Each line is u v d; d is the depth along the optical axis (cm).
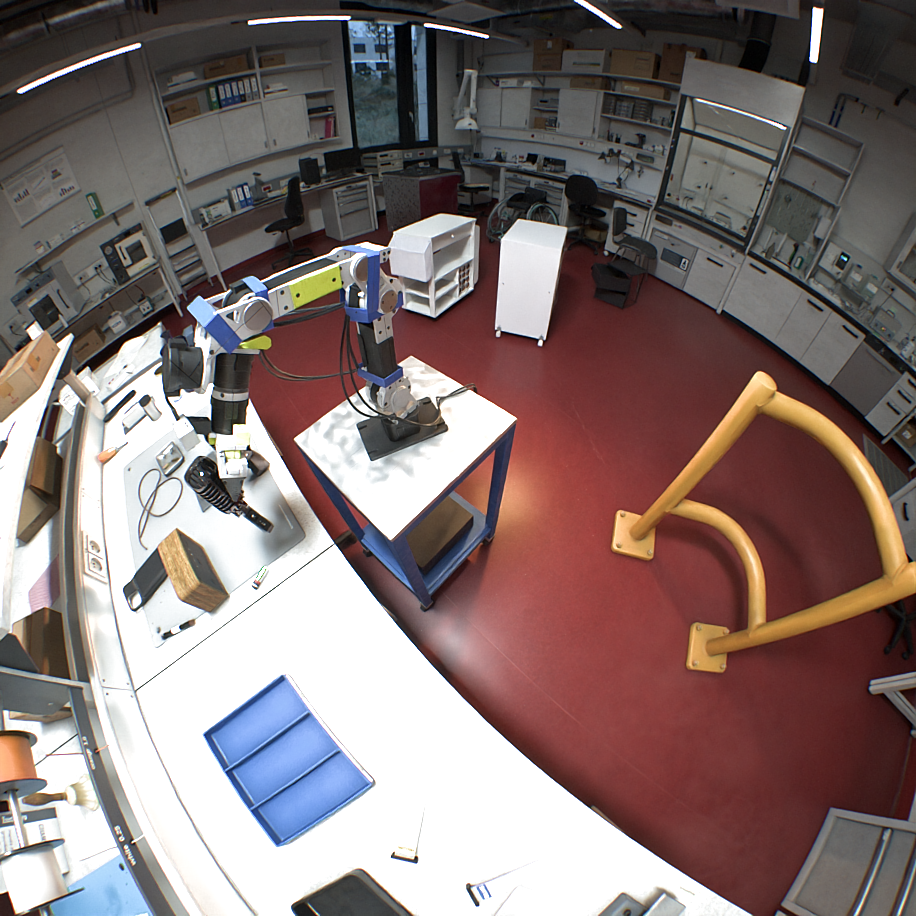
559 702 111.2
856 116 93.3
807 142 151.3
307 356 241.4
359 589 57.1
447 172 322.0
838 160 137.0
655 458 185.9
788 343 254.3
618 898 20.3
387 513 71.4
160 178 219.0
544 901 22.0
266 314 37.4
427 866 26.9
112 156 158.1
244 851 23.6
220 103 194.7
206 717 38.3
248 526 63.1
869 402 196.3
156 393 90.5
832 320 200.0
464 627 132.0
